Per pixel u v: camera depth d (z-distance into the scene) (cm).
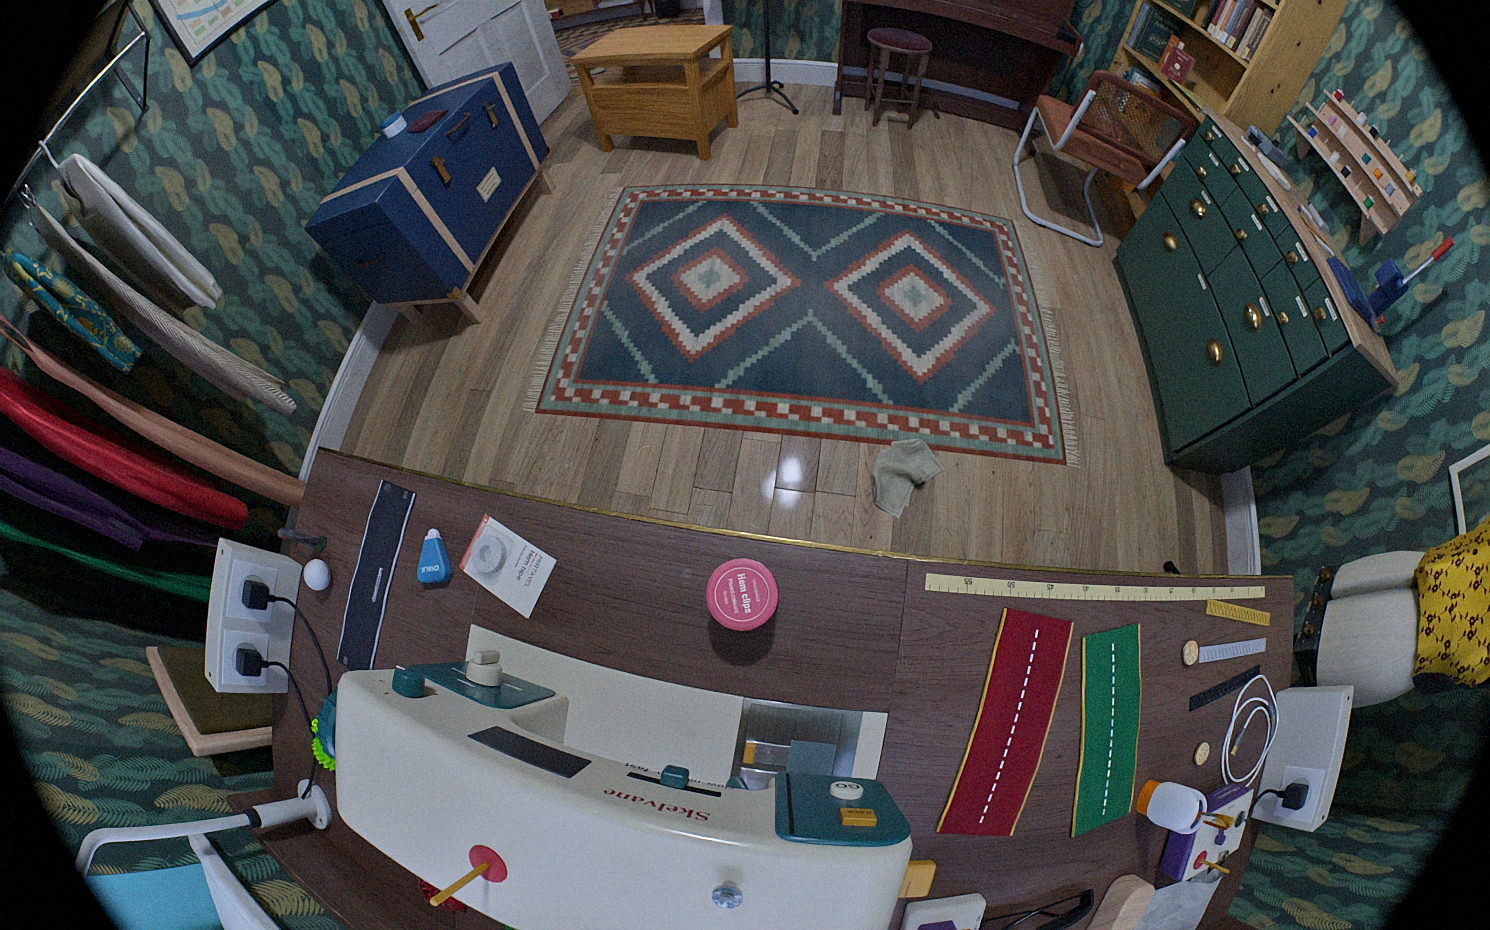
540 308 148.6
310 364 115.6
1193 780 28.0
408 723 19.4
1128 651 35.4
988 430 123.8
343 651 39.1
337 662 38.9
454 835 16.7
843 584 40.9
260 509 97.1
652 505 122.0
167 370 52.6
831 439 125.7
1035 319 136.8
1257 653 31.9
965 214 155.4
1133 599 37.5
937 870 30.0
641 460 126.6
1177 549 106.4
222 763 26.8
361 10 67.3
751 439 127.1
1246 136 59.8
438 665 32.0
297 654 38.9
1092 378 128.7
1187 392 102.4
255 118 53.7
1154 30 83.8
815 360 134.0
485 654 32.7
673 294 145.5
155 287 37.7
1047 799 31.3
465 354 144.5
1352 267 39.7
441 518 45.0
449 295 127.0
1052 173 169.1
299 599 41.7
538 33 161.3
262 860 17.0
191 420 64.9
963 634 38.5
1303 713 21.8
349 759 17.9
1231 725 29.0
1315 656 33.8
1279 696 27.8
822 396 129.8
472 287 156.4
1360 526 43.3
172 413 56.7
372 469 47.8
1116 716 33.1
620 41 132.9
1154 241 113.1
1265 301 63.9
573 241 159.7
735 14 161.6
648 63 130.9
